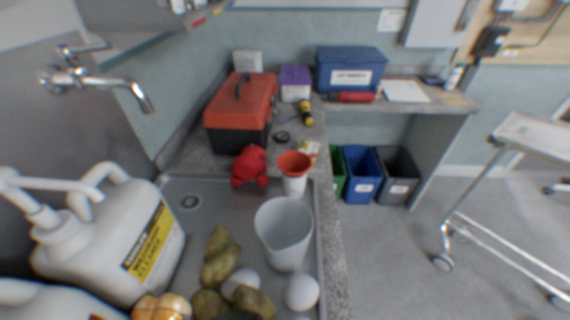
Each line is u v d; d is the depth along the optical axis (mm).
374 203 1782
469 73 1388
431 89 1274
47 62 410
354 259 1443
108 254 331
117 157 578
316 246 531
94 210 372
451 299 1270
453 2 1117
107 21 477
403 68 1412
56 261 310
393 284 1330
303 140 851
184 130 899
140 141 667
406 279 1351
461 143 1789
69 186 242
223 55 1379
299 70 1200
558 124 972
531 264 1417
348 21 1268
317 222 580
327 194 691
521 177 1998
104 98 533
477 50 1274
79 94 472
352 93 1126
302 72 1178
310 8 1236
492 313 1218
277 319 443
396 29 1281
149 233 412
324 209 649
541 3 1156
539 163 2138
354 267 1405
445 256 1335
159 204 442
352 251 1483
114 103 563
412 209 1707
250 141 775
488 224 1636
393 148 1811
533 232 1587
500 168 1932
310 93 1236
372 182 1574
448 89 1248
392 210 1731
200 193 688
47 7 410
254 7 1245
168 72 799
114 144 567
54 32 423
